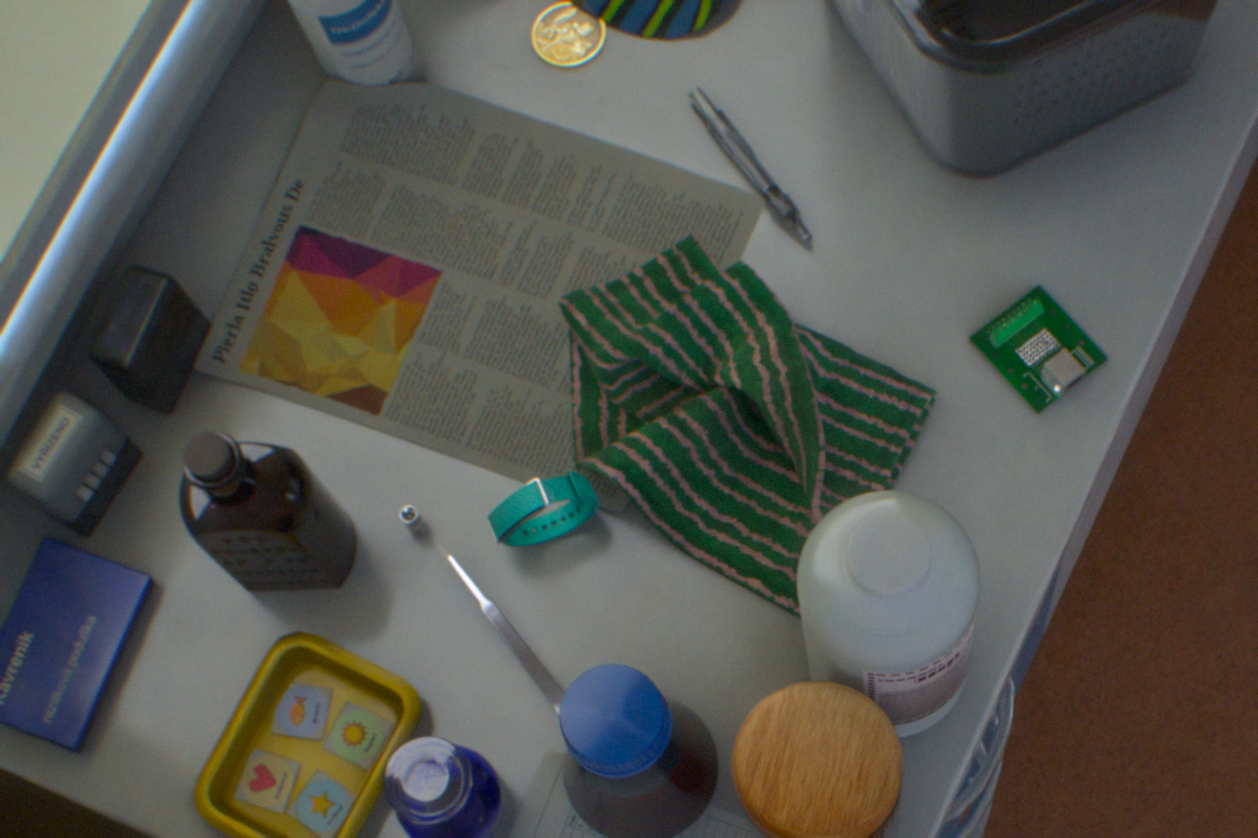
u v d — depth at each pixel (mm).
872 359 1254
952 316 1258
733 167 1273
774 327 1210
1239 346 2164
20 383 1163
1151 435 2148
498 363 1251
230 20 1206
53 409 1169
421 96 1264
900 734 1201
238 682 1221
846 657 1046
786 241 1265
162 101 1182
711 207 1268
